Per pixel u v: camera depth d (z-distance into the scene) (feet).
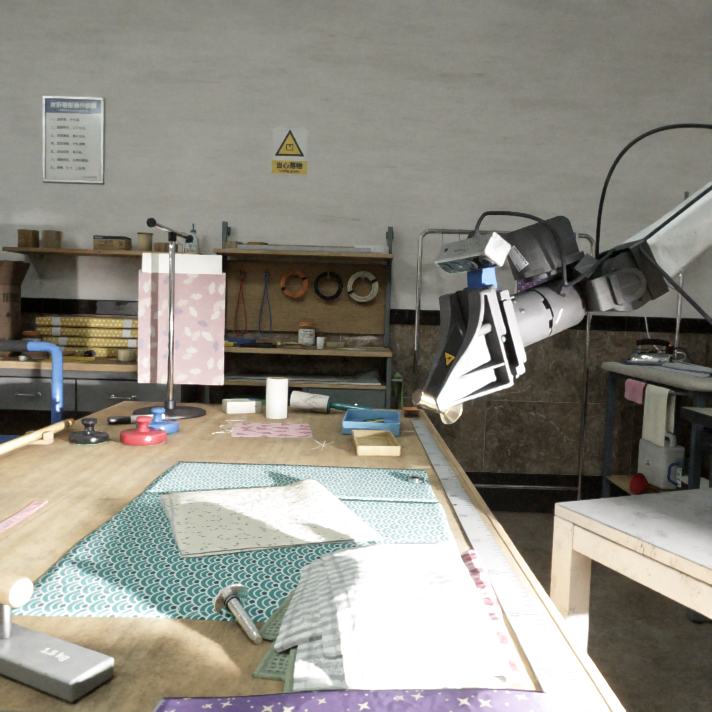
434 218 11.868
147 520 2.846
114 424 5.058
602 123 11.747
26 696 1.561
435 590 1.834
